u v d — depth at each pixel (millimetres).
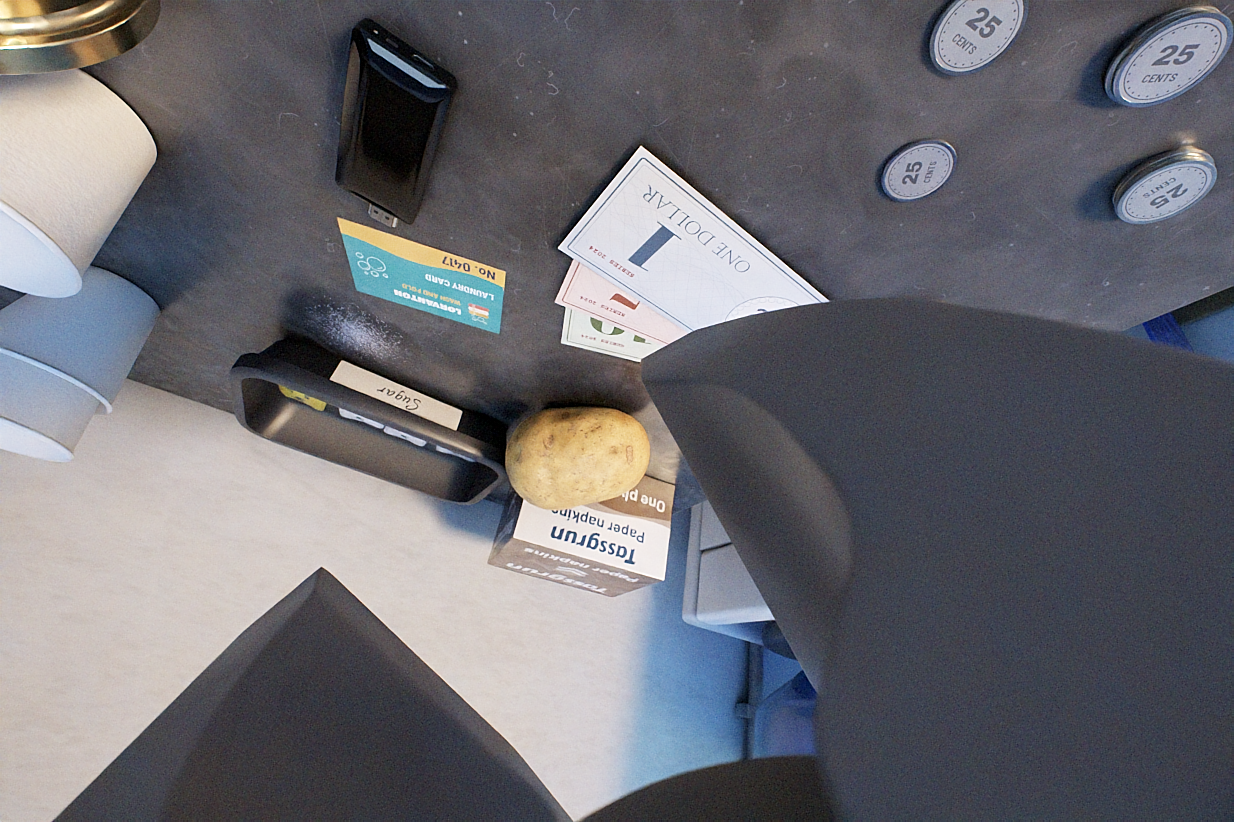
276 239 270
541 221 232
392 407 352
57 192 187
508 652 526
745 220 214
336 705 56
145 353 405
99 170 202
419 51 178
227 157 230
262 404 398
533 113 190
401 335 326
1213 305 1135
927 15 147
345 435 438
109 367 307
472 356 334
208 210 260
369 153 202
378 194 219
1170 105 156
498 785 75
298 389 327
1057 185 181
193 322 354
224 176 240
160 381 446
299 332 343
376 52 170
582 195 217
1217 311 1128
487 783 73
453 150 209
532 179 214
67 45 135
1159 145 166
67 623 381
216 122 216
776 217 211
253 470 477
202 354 391
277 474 486
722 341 63
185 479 449
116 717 375
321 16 174
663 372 64
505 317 294
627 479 328
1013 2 140
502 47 173
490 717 495
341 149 205
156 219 272
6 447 306
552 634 556
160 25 185
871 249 216
